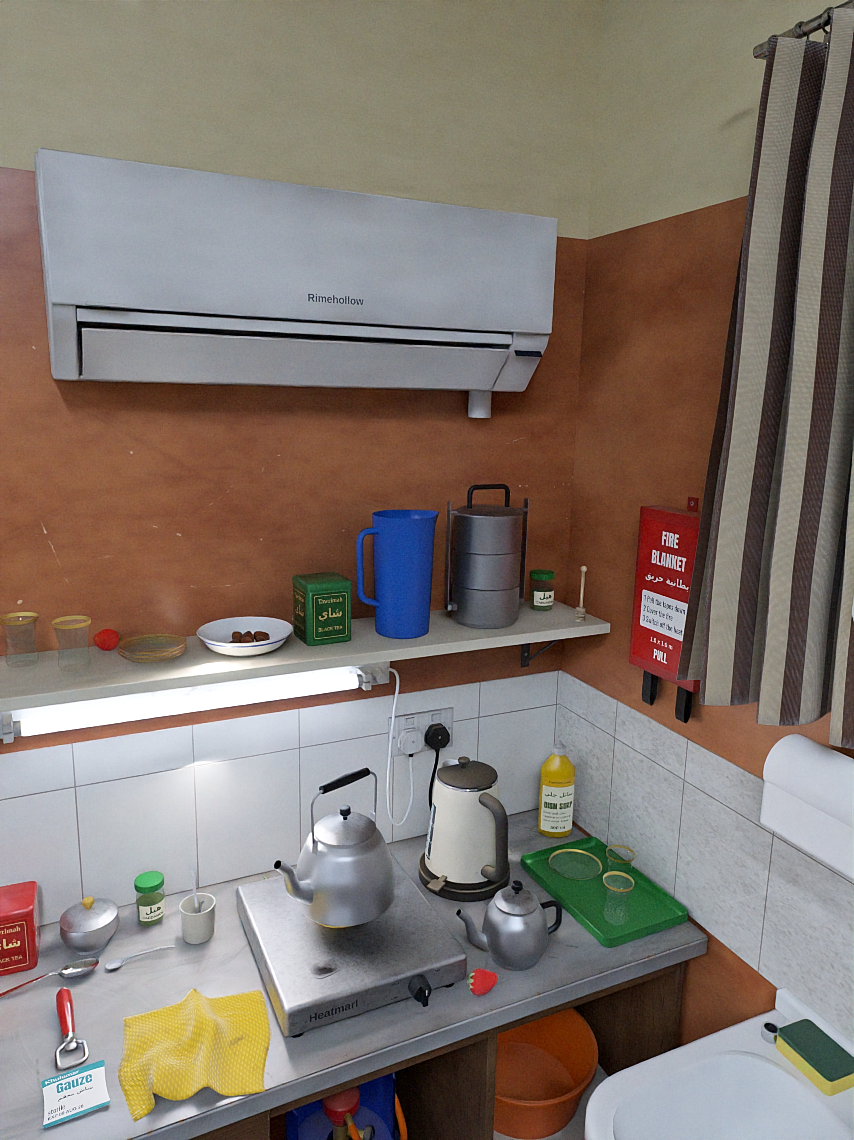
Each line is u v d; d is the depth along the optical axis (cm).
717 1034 124.5
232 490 142.3
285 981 121.9
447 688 169.1
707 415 136.4
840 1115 111.5
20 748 136.0
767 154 104.1
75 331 112.0
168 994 127.5
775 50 101.5
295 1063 115.0
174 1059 114.1
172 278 113.0
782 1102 117.4
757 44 122.7
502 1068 171.2
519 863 164.3
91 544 134.2
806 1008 125.6
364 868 128.4
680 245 139.4
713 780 140.8
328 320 123.6
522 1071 170.6
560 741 171.5
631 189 149.7
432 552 144.5
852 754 116.1
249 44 129.5
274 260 118.3
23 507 128.9
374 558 144.3
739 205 127.5
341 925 127.9
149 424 134.3
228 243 115.2
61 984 129.4
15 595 131.0
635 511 154.8
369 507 153.9
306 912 129.9
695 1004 150.0
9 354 124.0
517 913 132.2
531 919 132.7
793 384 102.5
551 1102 150.3
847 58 94.8
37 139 120.1
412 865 162.8
